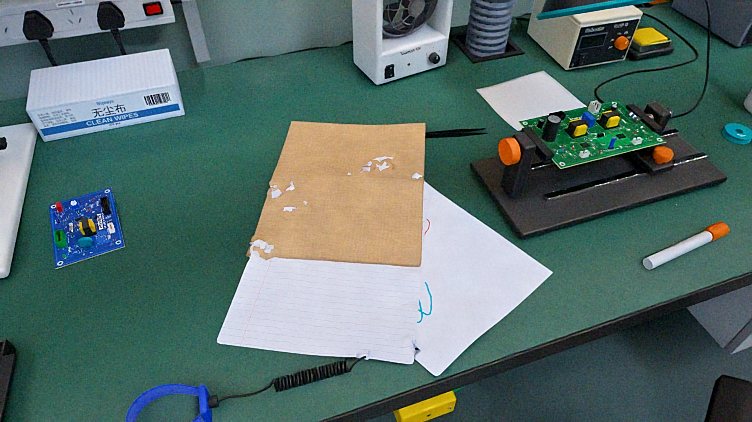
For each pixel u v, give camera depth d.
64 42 0.916
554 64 0.990
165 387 0.520
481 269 0.649
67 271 0.636
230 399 0.530
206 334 0.581
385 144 0.807
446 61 0.990
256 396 0.533
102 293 0.615
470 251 0.669
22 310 0.597
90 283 0.625
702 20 1.092
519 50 1.016
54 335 0.576
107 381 0.541
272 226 0.686
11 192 0.697
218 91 0.907
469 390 1.338
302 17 1.034
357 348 0.565
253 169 0.770
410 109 0.881
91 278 0.630
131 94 0.801
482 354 0.570
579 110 0.724
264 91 0.910
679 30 1.093
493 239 0.683
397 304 0.611
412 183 0.740
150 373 0.548
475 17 0.970
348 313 0.601
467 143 0.821
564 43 0.951
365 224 0.689
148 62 0.856
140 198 0.724
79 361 0.556
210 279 0.632
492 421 1.284
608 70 0.979
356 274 0.639
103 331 0.581
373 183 0.740
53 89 0.797
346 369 0.543
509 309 0.606
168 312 0.599
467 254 0.665
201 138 0.818
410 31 0.930
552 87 0.934
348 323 0.591
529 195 0.717
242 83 0.926
